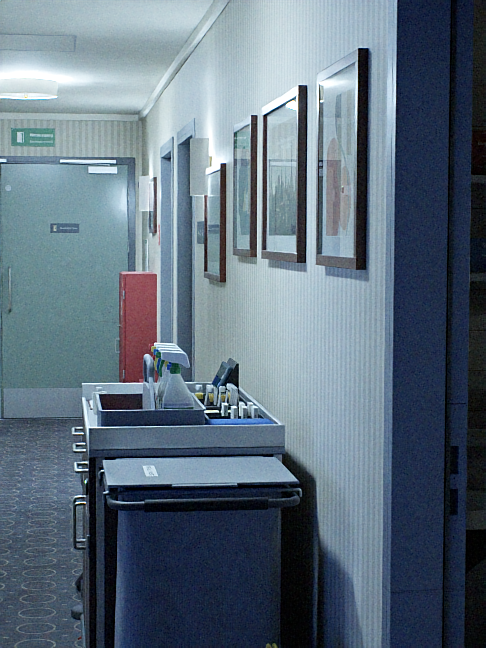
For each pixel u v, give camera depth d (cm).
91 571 376.7
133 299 984.7
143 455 375.3
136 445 374.9
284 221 420.0
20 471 901.2
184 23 654.8
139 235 1159.8
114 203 1154.5
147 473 349.2
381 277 299.1
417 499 288.8
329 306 356.8
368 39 310.7
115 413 376.1
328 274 357.9
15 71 851.0
